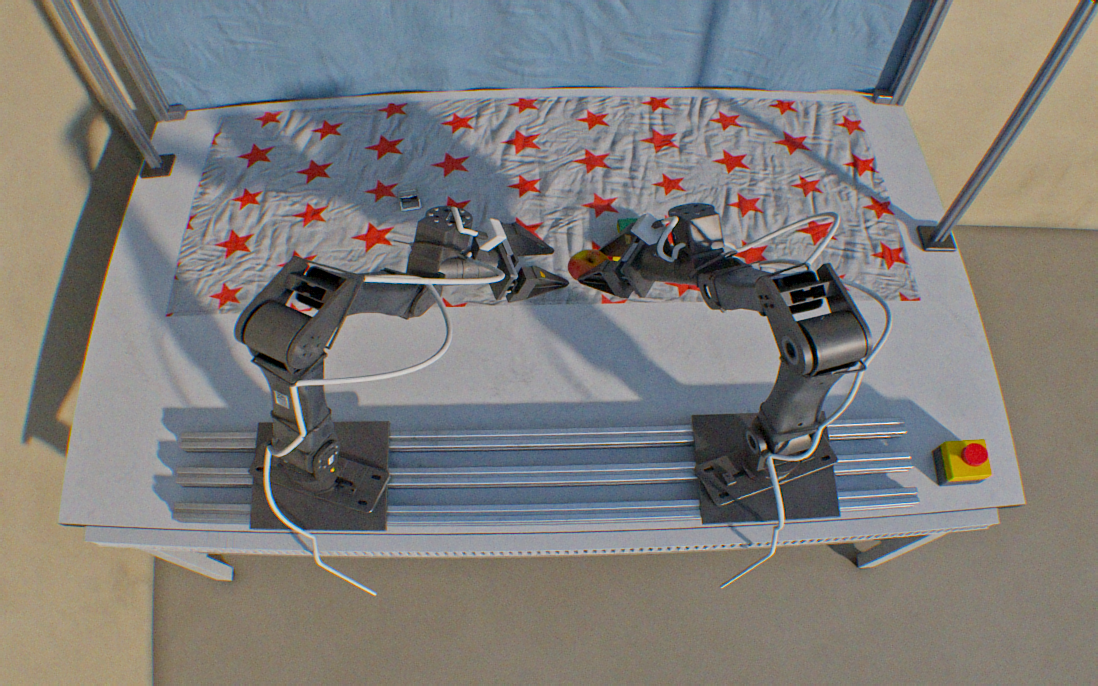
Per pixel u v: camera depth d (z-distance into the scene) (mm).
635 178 1528
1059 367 2162
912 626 1839
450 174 1530
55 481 1485
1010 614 1843
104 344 1365
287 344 887
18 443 1363
